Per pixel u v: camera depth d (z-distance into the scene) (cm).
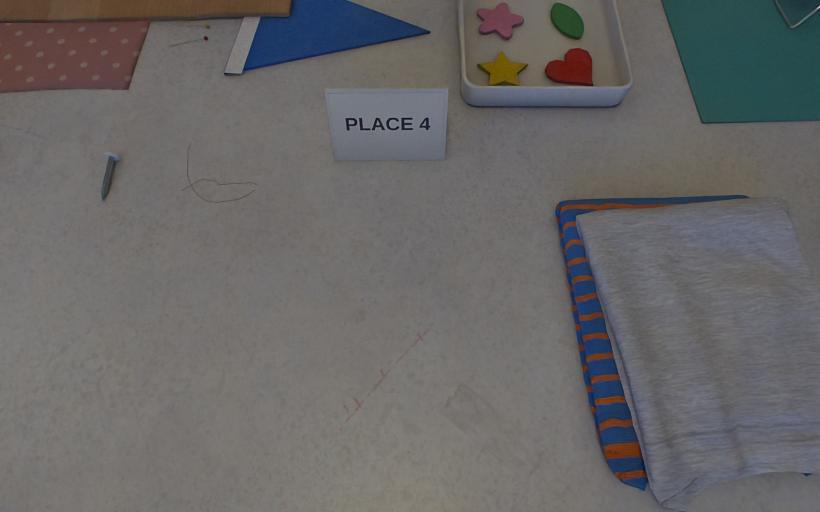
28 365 30.5
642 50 40.6
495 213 34.5
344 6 42.7
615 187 35.3
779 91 38.4
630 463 27.2
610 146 36.7
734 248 31.0
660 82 39.2
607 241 30.9
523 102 37.4
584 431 28.6
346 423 28.9
